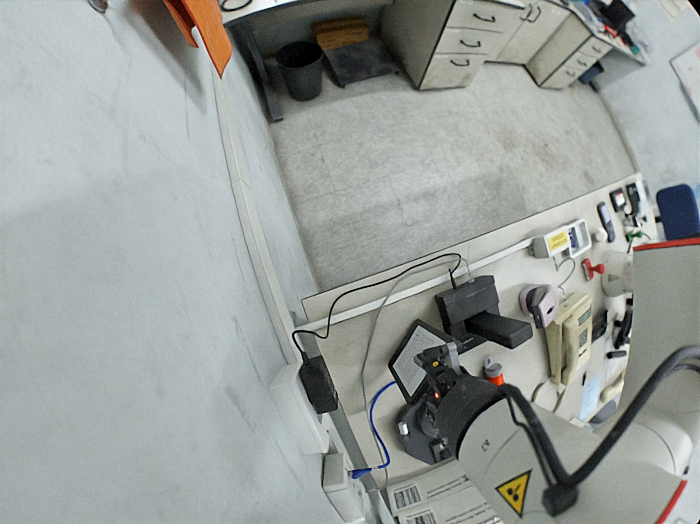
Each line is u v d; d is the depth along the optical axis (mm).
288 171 1199
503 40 952
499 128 1219
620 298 441
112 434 61
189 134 238
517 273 442
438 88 1226
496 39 758
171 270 159
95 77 80
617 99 1066
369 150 1205
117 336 90
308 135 1207
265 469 165
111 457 54
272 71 1226
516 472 78
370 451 427
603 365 433
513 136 1218
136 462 65
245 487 128
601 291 442
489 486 89
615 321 432
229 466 127
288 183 1196
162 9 159
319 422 283
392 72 1180
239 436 158
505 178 1205
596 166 1222
